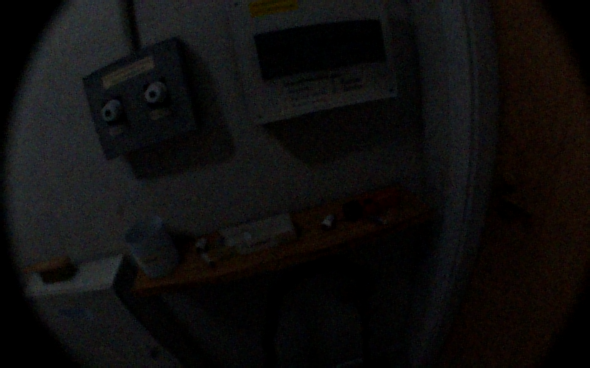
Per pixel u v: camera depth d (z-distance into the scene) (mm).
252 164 626
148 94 426
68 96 441
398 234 822
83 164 518
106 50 431
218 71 522
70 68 415
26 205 497
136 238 569
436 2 439
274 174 648
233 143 595
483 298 637
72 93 442
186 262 582
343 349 1070
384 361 1155
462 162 535
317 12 436
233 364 967
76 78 431
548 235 384
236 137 591
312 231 615
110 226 601
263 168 636
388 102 632
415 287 952
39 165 475
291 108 506
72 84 433
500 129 483
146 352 650
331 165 670
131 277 641
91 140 503
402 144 690
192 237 670
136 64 418
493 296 589
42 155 469
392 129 665
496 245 568
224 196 643
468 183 540
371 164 694
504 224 529
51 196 518
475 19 370
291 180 664
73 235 580
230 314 819
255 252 583
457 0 367
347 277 852
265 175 644
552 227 372
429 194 735
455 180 577
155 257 521
